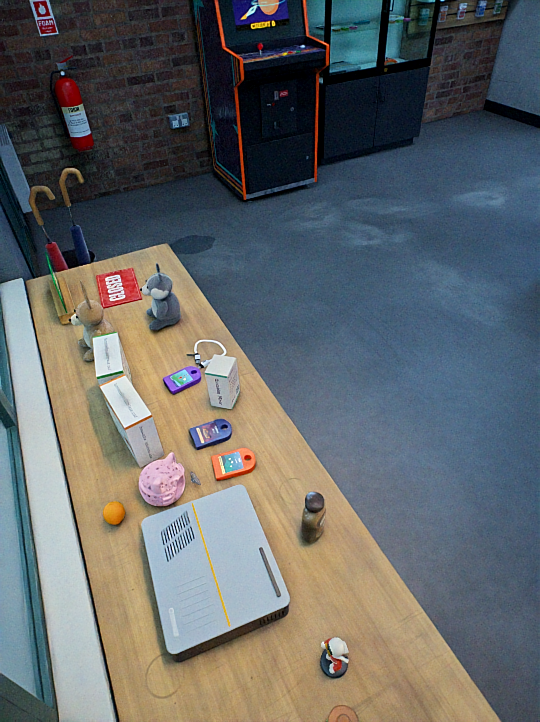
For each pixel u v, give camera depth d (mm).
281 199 3661
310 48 3127
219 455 1258
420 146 4335
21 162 3447
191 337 1642
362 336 2452
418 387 2176
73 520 1149
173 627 921
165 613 940
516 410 2054
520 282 2735
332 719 771
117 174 3788
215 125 3593
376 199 3590
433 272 2848
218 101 3385
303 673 904
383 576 1029
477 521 1694
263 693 884
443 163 4030
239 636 955
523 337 2392
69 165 3597
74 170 2020
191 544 1041
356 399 2140
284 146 3460
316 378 2246
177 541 1048
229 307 2683
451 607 1492
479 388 2155
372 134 4088
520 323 2472
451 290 2708
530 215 3306
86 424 1377
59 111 3281
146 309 1771
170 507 1171
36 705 783
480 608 1486
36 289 1901
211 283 2866
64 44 3155
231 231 3326
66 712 861
